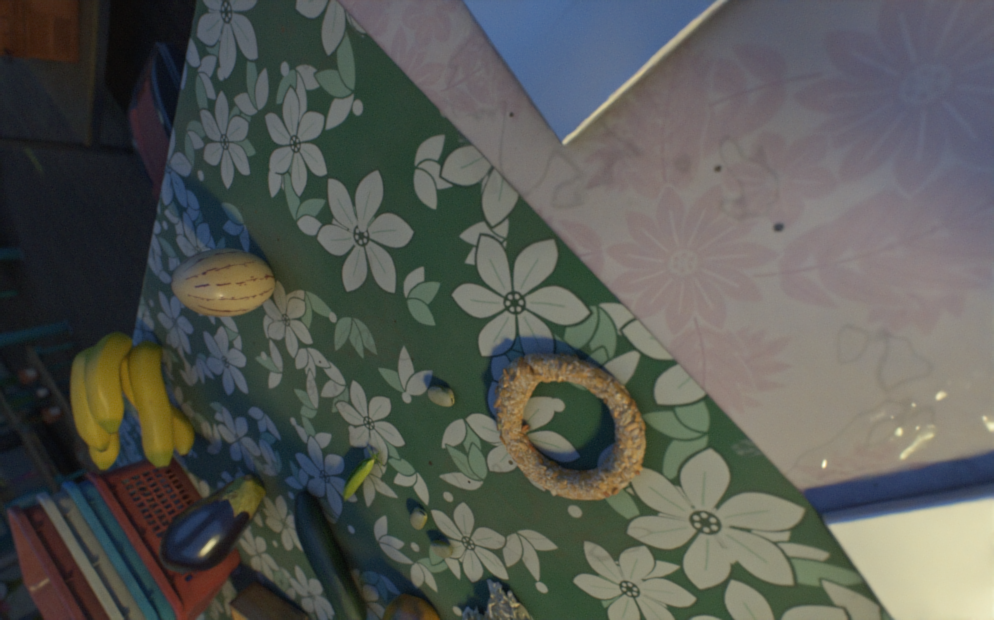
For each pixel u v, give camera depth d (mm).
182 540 537
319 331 430
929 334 192
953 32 165
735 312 231
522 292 295
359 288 381
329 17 316
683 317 246
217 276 376
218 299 380
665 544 291
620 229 251
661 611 308
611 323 267
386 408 408
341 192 359
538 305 291
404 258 343
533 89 243
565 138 241
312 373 457
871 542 217
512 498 354
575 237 266
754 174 210
